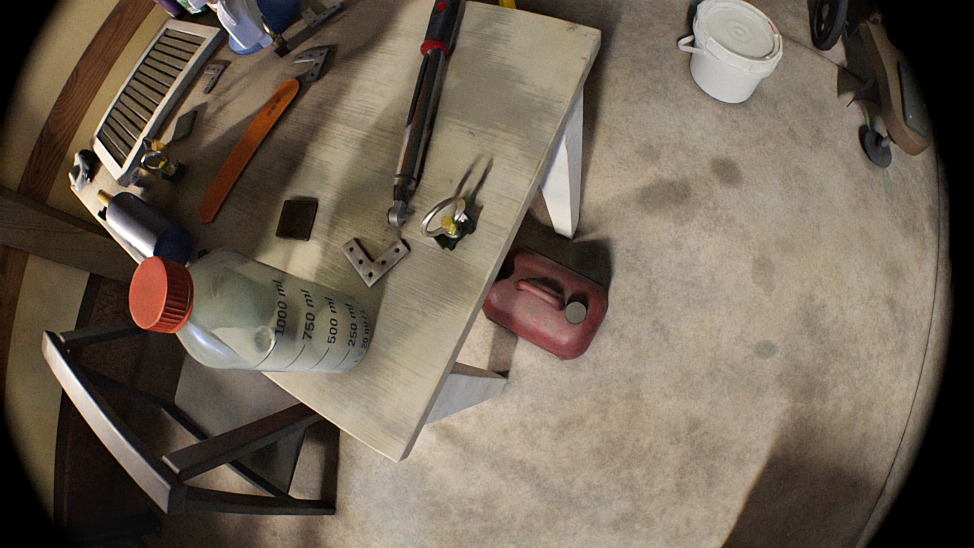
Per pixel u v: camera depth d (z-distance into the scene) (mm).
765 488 945
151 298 223
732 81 1107
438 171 495
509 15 528
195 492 674
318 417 1013
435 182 492
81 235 1013
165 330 233
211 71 649
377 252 489
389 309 471
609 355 1157
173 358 1493
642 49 1340
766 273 1093
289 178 543
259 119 578
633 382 1124
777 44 969
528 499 1111
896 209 987
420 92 491
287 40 618
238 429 809
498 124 492
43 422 1037
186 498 618
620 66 1342
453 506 1150
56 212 941
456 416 1211
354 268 491
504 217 465
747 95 1176
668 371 1108
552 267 1031
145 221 511
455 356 464
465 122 502
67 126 905
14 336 880
